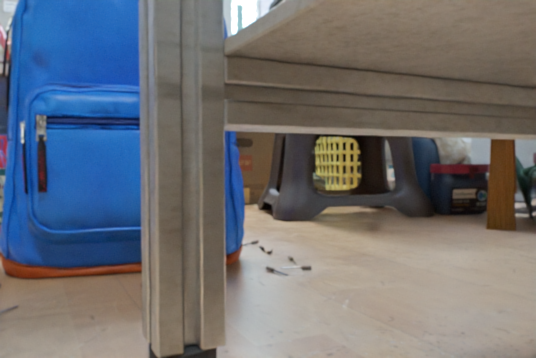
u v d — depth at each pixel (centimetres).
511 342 40.4
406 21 25.9
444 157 148.8
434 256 77.8
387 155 273.1
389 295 54.9
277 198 134.9
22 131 59.6
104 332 43.1
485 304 51.3
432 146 149.6
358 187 163.0
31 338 41.7
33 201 59.1
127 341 40.9
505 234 101.4
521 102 47.9
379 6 23.5
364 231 106.6
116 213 61.4
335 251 82.5
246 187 176.8
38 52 61.2
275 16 26.8
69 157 59.2
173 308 32.6
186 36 33.7
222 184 34.0
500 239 94.8
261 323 45.4
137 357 37.5
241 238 73.2
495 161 107.7
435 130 42.9
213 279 33.8
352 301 52.6
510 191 106.6
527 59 35.6
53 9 61.5
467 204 138.1
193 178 34.1
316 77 37.2
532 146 136.9
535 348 39.1
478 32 28.2
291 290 57.2
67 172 59.2
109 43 63.4
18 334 42.7
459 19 25.6
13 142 62.9
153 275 32.8
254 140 179.3
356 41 30.2
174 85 32.2
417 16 25.1
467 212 138.7
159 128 31.9
